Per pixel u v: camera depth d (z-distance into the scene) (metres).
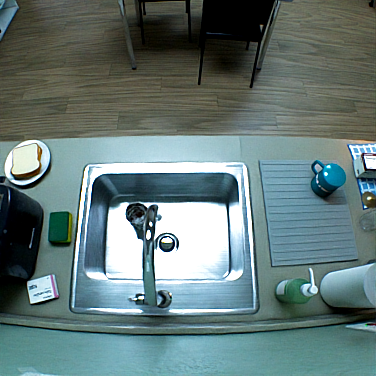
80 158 0.933
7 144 0.954
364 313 0.669
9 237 0.667
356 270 0.634
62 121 2.069
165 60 2.301
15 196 0.702
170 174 0.925
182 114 2.093
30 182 0.879
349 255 0.817
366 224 0.859
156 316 0.759
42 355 0.370
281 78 2.250
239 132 2.042
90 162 0.928
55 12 2.601
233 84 2.210
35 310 0.754
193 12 2.564
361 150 0.959
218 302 0.772
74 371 0.306
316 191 0.876
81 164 0.925
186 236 1.014
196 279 0.959
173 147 0.950
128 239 1.007
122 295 0.776
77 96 2.157
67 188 0.893
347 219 0.859
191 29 2.460
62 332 0.619
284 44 2.414
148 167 0.920
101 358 0.387
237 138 0.966
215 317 0.760
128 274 0.963
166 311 0.761
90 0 2.664
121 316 0.757
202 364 0.365
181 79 2.221
